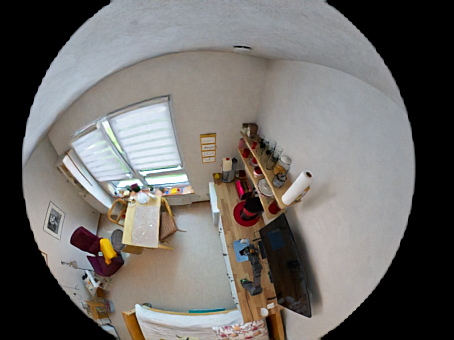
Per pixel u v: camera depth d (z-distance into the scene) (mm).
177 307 860
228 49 564
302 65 403
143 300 773
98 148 927
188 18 124
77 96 327
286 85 638
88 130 686
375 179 139
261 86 943
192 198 2342
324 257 360
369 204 159
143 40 191
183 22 144
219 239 1961
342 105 268
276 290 596
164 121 1132
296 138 700
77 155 876
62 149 608
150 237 1267
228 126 1271
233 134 1365
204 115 1122
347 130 284
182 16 106
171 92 865
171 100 1003
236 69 796
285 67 559
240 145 1428
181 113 1052
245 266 921
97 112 683
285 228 685
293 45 221
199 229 2088
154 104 940
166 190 2071
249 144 1136
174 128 1258
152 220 1456
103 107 686
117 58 239
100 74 302
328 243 372
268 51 441
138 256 1478
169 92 860
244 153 1294
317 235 486
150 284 1112
